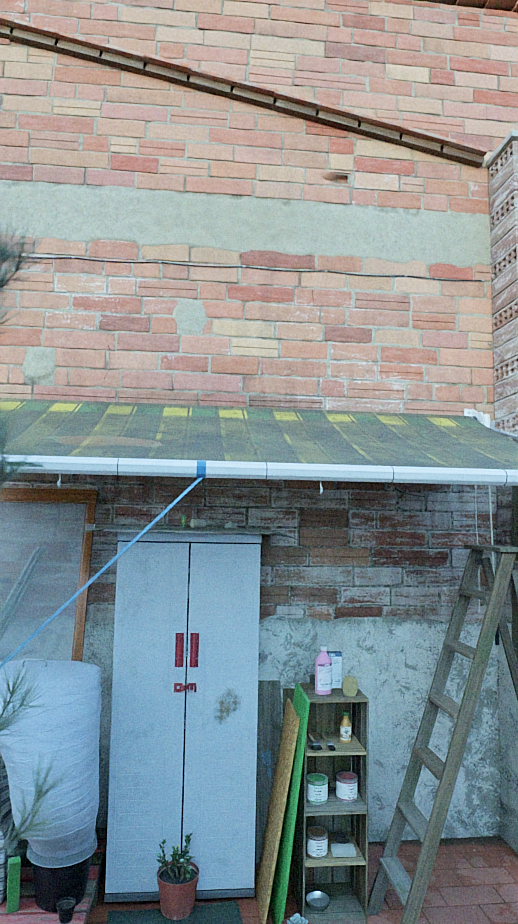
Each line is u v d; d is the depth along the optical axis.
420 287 3.633
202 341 3.458
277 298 3.534
